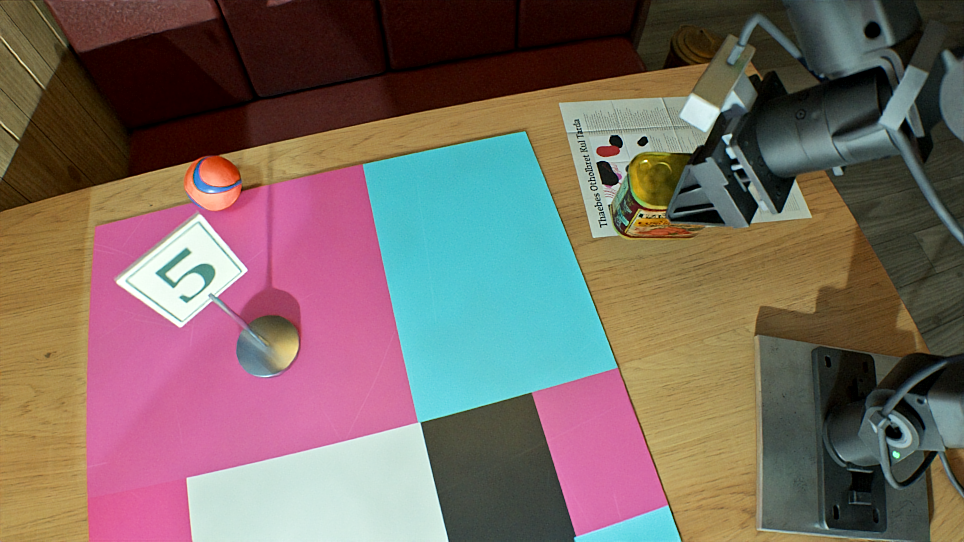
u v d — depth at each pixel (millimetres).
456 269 585
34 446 483
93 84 959
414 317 559
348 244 596
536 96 705
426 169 645
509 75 1122
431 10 1000
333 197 624
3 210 642
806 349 542
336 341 545
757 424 511
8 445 482
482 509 475
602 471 492
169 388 516
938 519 467
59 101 825
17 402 502
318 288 571
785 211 633
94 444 487
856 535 455
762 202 385
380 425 508
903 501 468
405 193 628
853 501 455
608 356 544
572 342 550
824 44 303
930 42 269
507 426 510
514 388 527
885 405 381
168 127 1044
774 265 598
